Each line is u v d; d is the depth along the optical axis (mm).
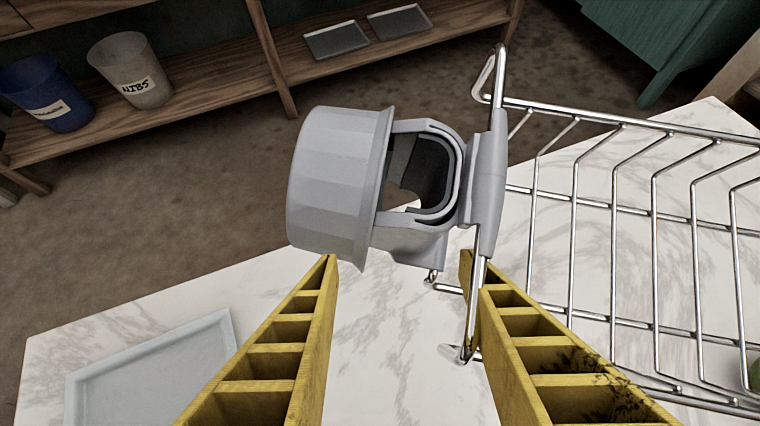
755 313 403
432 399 383
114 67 1447
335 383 398
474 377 391
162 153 1814
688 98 1744
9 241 1599
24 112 1728
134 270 1476
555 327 76
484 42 2090
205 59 1844
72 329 453
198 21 1834
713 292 419
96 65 1522
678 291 422
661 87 1612
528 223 484
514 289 88
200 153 1794
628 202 489
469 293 91
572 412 66
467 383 388
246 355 74
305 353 72
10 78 1507
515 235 476
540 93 1837
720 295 416
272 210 1581
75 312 1398
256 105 1951
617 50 1967
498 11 1873
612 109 1743
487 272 99
